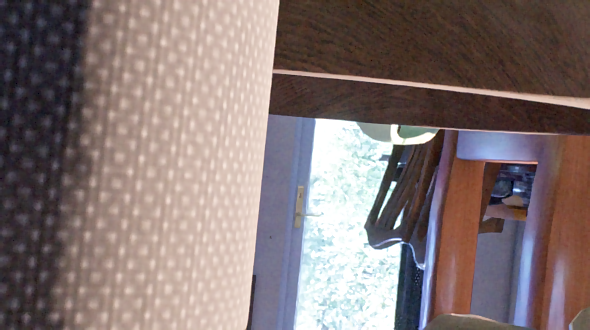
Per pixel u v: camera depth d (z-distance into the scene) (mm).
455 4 245
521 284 535
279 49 234
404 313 5431
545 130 420
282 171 5323
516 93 242
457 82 237
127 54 134
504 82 240
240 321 163
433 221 755
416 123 464
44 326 129
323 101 472
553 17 256
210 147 147
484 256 5471
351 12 238
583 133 401
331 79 466
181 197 142
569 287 503
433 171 3198
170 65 139
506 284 5489
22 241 128
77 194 131
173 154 140
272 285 5327
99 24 131
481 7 247
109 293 134
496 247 5479
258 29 157
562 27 256
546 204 513
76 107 130
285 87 469
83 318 132
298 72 235
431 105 456
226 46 148
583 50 256
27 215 128
